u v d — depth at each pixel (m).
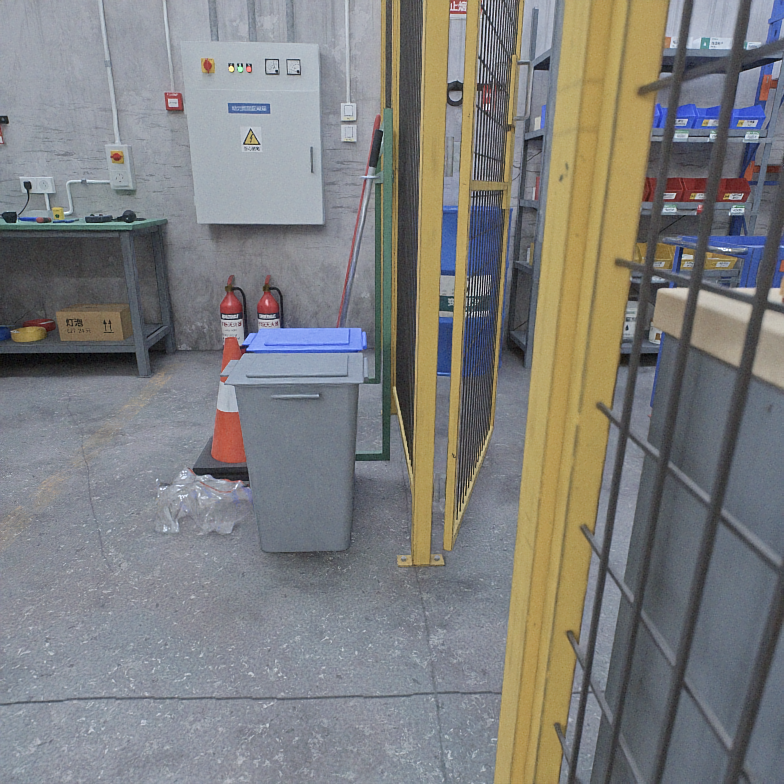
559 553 0.459
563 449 0.447
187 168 3.365
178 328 3.667
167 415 2.657
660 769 0.328
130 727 1.131
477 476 1.981
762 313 0.242
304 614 1.432
